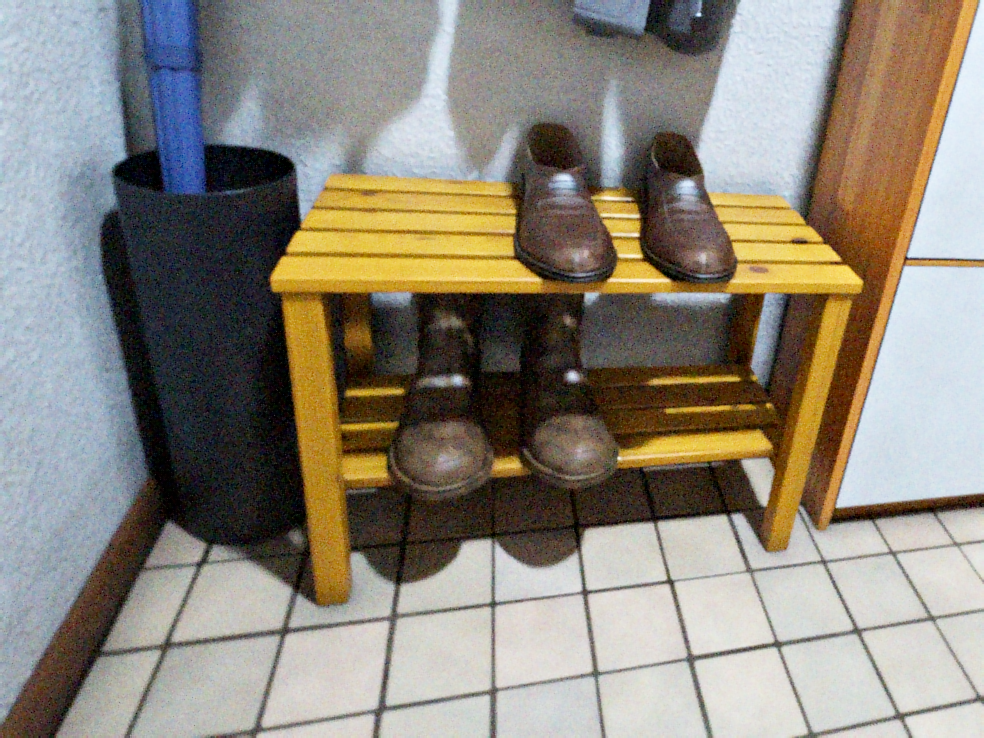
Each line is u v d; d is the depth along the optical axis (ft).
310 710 2.302
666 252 2.436
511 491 3.279
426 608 2.687
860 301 2.995
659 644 2.699
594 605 2.808
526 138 3.010
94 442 2.405
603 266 2.301
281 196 2.428
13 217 1.973
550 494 3.299
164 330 2.396
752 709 2.529
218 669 2.372
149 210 2.213
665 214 2.571
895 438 3.205
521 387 3.184
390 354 3.269
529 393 2.880
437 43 2.756
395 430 2.737
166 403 2.546
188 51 2.349
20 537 2.028
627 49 2.964
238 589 2.640
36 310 2.081
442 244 2.395
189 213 2.232
